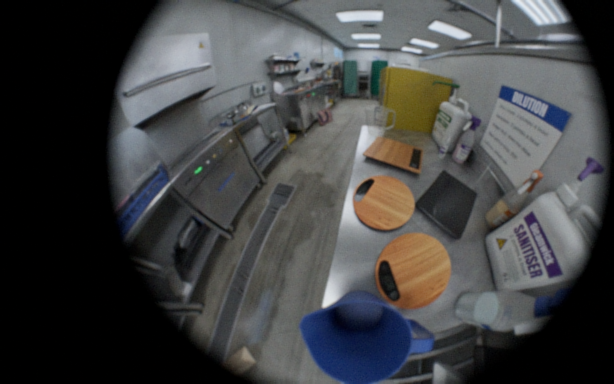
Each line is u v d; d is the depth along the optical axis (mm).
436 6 1027
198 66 260
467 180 397
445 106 519
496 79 253
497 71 233
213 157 606
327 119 2898
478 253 172
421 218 299
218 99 868
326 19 2125
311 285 578
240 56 958
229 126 862
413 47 4761
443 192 342
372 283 173
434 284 141
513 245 91
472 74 396
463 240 218
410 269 182
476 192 342
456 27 1490
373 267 204
